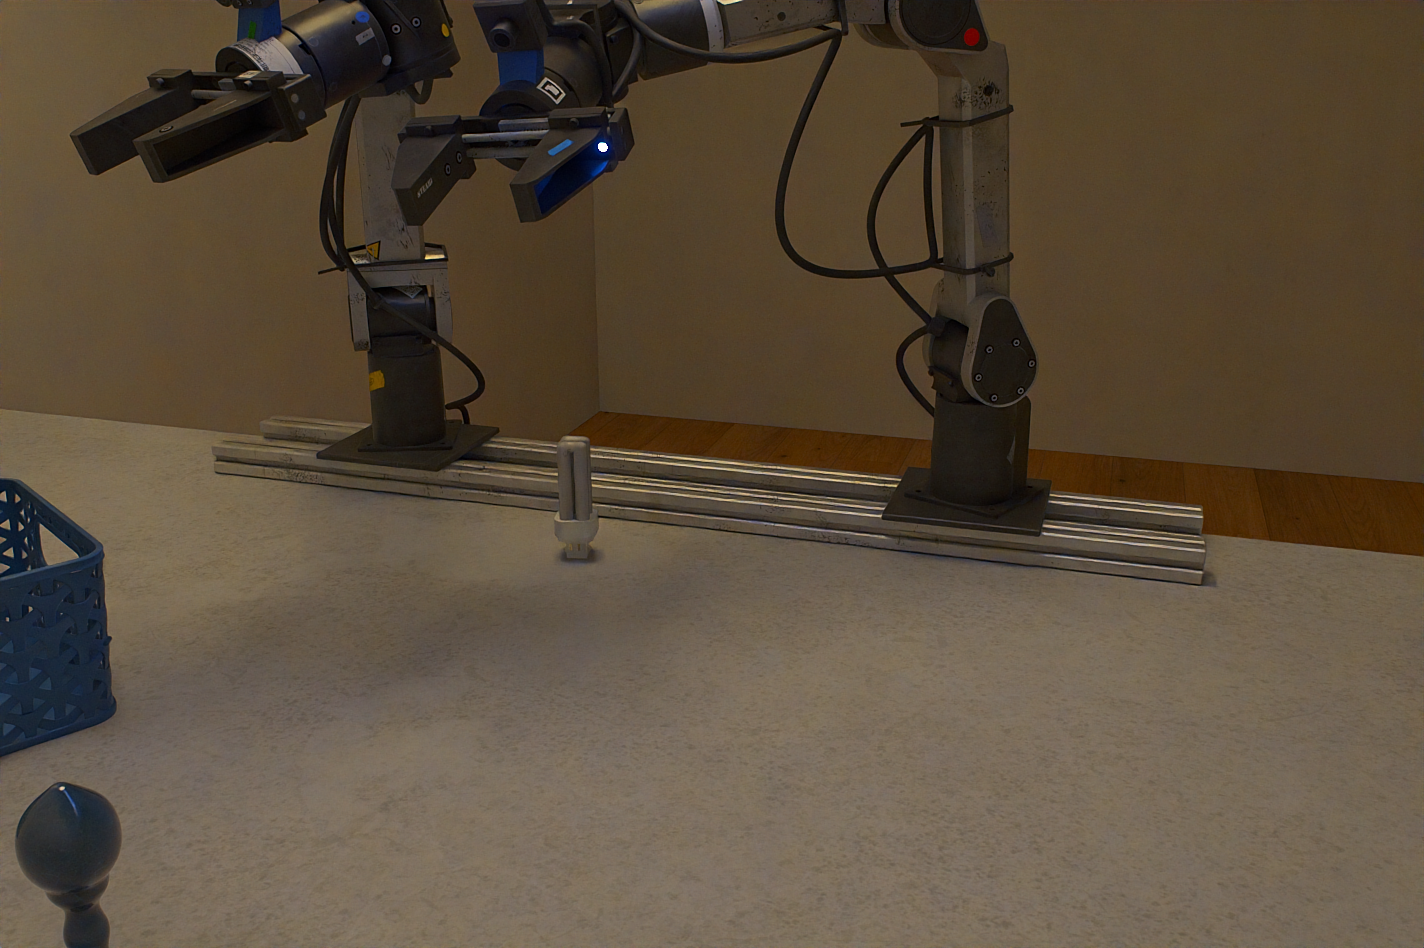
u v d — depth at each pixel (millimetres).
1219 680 904
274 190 2516
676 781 786
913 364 3884
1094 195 3588
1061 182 3603
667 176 3925
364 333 1225
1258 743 826
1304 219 3454
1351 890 687
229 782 786
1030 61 3530
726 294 3986
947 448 1106
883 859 713
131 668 924
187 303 2311
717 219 3921
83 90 2037
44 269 1997
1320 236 3456
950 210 1059
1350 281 3468
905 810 757
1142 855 716
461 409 1392
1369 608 1013
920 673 914
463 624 989
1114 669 919
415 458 1244
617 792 775
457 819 750
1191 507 1134
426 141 830
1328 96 3349
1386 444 3569
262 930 659
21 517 957
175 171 742
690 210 3937
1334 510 3376
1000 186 1032
